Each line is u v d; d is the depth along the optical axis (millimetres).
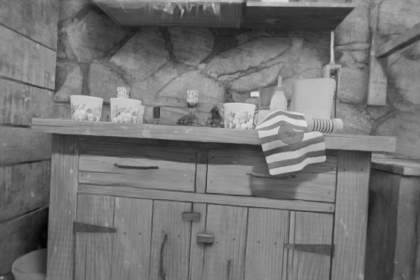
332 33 1235
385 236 798
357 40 1247
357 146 726
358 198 775
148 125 780
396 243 739
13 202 1154
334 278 784
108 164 844
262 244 803
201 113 1318
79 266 859
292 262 795
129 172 838
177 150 823
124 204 842
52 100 1365
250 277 808
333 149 779
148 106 1349
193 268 823
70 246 860
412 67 1221
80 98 835
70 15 1378
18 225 1191
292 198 793
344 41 1254
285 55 1295
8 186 1123
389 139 718
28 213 1252
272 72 1284
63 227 861
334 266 784
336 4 1030
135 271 842
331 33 1240
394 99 1254
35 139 1262
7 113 1097
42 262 1241
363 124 1241
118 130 789
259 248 804
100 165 847
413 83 1220
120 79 1354
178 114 1325
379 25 1242
